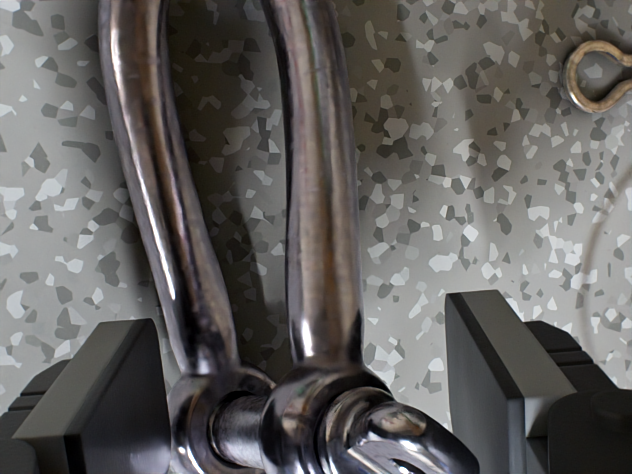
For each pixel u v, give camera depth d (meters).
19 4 0.118
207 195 0.128
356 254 0.104
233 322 0.122
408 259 0.140
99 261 0.124
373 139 0.136
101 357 0.095
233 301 0.131
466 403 0.100
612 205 0.152
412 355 0.142
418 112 0.138
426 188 0.140
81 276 0.123
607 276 0.153
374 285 0.138
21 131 0.119
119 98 0.113
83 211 0.123
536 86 0.145
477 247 0.144
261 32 0.129
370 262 0.138
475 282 0.144
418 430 0.083
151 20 0.112
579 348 0.096
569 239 0.150
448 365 0.113
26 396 0.096
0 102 0.118
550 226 0.148
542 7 0.144
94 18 0.121
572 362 0.092
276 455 0.094
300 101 0.109
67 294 0.123
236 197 0.130
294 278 0.102
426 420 0.084
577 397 0.072
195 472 0.117
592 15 0.148
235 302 0.131
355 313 0.101
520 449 0.076
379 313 0.139
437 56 0.139
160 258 0.117
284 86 0.112
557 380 0.078
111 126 0.123
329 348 0.099
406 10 0.136
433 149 0.140
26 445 0.072
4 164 0.119
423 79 0.138
